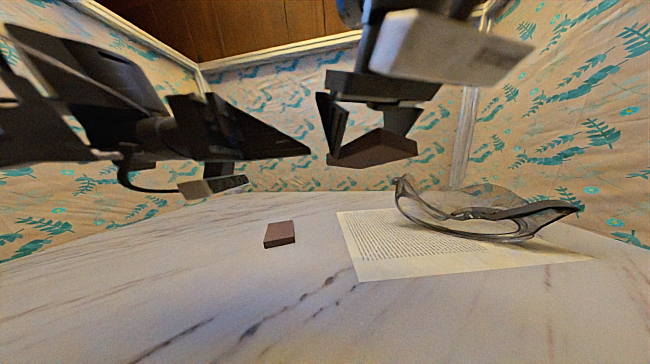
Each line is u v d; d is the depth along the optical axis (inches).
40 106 3.67
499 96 19.32
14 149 3.45
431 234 13.25
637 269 8.47
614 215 11.21
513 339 5.65
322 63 25.56
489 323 6.21
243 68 27.96
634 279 7.86
